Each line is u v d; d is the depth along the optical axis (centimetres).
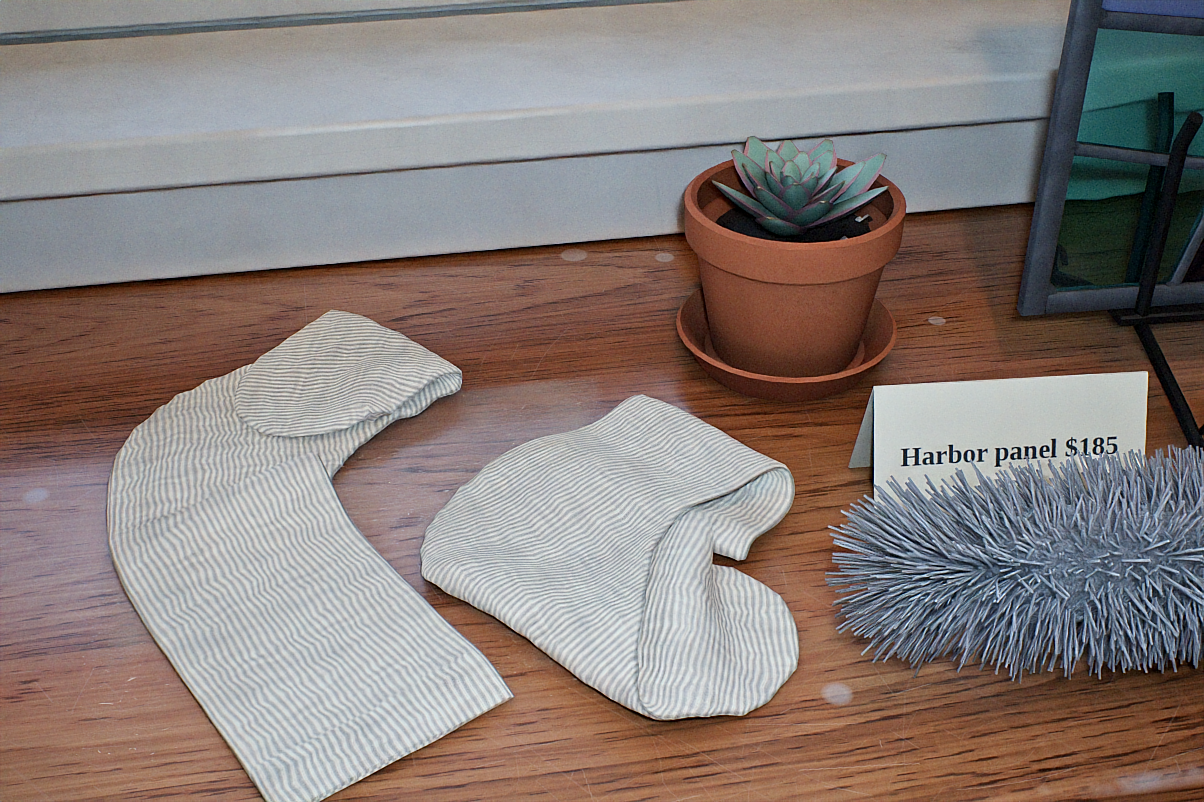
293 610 46.7
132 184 60.8
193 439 54.8
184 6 71.8
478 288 65.9
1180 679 44.2
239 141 60.6
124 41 70.2
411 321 63.4
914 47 68.2
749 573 48.6
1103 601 40.0
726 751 41.9
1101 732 42.4
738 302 55.8
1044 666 44.7
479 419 56.7
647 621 44.7
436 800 40.5
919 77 64.8
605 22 71.8
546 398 58.0
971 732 42.4
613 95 63.4
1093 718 42.8
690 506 48.7
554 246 69.4
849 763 41.4
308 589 47.6
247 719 42.7
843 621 46.6
